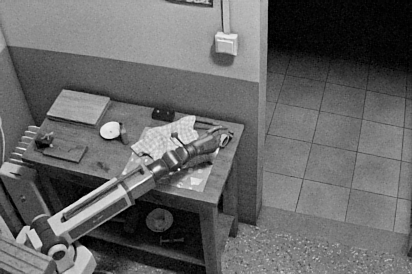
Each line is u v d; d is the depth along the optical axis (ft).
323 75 13.001
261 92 8.006
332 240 10.073
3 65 8.611
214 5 6.850
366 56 13.422
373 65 13.193
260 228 10.335
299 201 10.689
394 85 12.706
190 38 7.390
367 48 13.628
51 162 7.988
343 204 10.585
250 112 8.127
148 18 7.325
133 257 10.035
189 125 8.272
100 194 6.655
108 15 7.479
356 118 12.050
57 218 6.591
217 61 7.568
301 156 11.417
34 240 6.425
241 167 9.167
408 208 10.424
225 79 7.773
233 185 8.992
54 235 6.429
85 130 8.375
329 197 10.712
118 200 6.726
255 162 8.962
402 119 11.978
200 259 9.145
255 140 8.560
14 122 9.312
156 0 7.047
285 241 10.121
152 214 9.461
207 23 7.108
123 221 9.565
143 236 9.483
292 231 10.254
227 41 7.061
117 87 8.568
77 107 8.540
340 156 11.368
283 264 9.807
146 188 6.963
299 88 12.736
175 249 9.291
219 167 7.792
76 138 8.276
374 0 15.066
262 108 8.383
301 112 12.233
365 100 12.407
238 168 9.210
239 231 10.314
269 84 12.860
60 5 7.573
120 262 9.973
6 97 8.905
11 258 5.448
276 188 10.919
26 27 8.116
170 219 9.631
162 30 7.421
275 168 11.245
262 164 9.596
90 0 7.352
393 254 9.780
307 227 10.292
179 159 7.062
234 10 6.820
